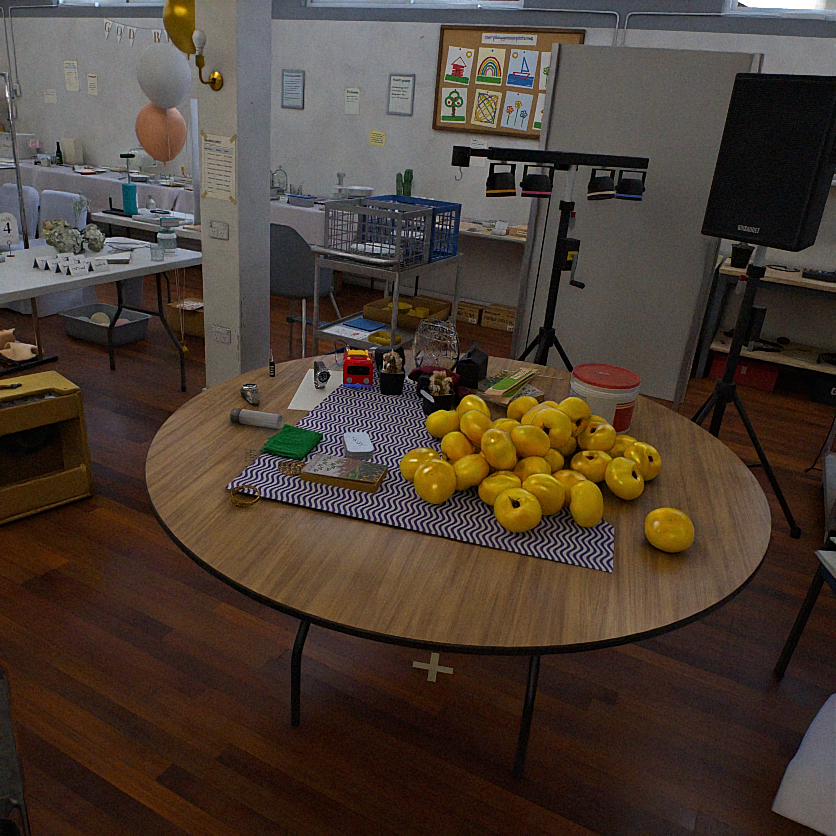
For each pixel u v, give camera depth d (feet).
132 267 10.930
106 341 14.650
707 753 6.163
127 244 12.555
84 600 7.371
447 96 18.541
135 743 5.789
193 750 5.778
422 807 5.469
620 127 11.476
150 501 4.779
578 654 7.230
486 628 3.819
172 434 5.723
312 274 12.620
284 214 18.976
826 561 6.355
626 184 10.936
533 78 17.405
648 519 4.665
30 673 6.381
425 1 18.397
